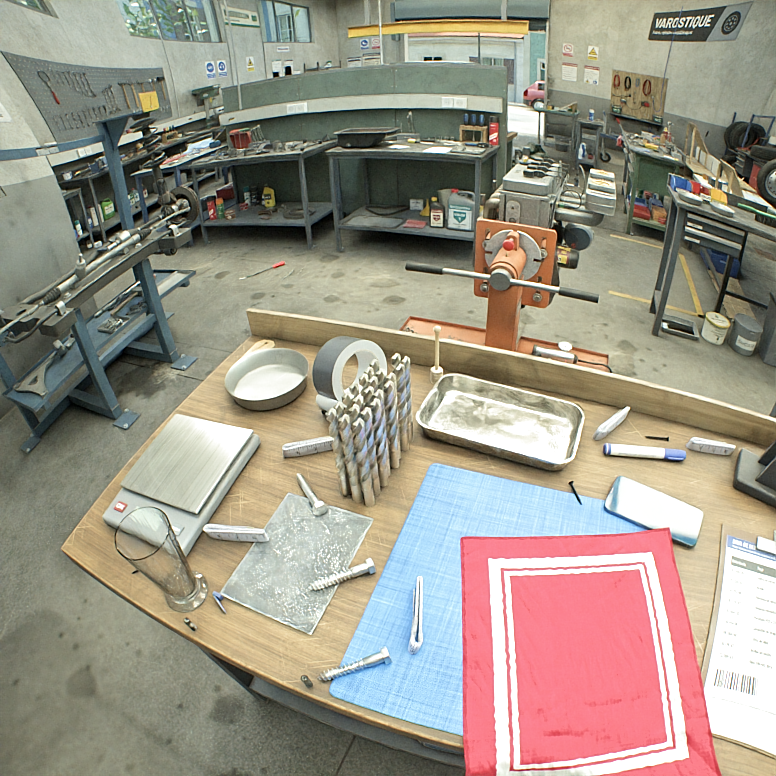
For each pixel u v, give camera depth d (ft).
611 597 1.745
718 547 1.878
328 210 11.916
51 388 5.827
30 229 6.745
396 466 2.272
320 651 1.627
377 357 2.505
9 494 5.750
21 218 6.524
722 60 19.723
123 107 14.362
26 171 6.370
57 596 4.579
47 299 5.089
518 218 4.768
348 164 11.602
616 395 2.533
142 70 14.484
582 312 9.141
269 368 2.869
